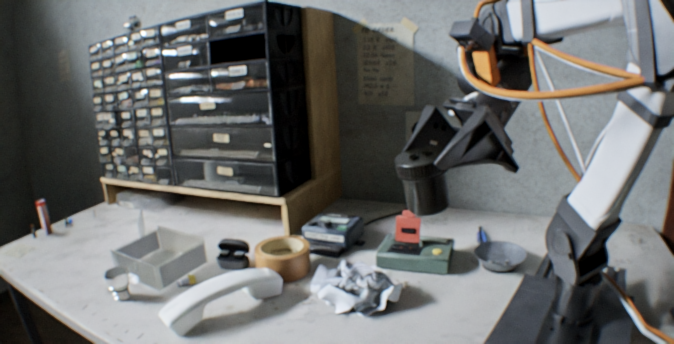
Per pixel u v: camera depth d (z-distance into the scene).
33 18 1.687
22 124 1.981
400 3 0.953
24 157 2.035
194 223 1.028
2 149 1.879
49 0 1.582
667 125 0.309
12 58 1.854
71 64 1.594
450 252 0.725
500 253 0.741
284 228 0.916
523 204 0.960
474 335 0.534
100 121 1.140
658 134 0.314
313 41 0.950
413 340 0.542
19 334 1.606
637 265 0.628
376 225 0.956
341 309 0.619
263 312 0.636
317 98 0.993
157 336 0.568
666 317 0.458
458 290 0.656
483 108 0.461
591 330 0.412
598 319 0.442
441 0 0.908
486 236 0.848
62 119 1.731
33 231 0.938
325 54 1.014
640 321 0.391
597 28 0.364
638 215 0.818
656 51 0.263
